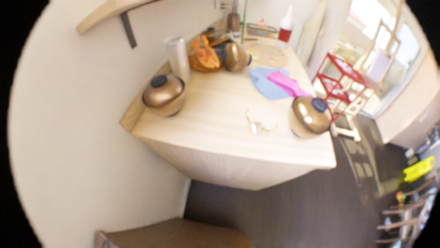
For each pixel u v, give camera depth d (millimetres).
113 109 227
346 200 817
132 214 294
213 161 378
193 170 587
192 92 374
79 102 129
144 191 378
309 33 859
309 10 711
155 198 456
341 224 686
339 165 1038
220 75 426
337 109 1286
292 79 418
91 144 170
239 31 778
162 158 510
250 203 884
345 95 976
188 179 894
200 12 522
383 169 931
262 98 370
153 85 233
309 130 225
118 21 146
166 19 306
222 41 418
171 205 628
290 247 654
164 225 419
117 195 242
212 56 395
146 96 241
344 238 586
